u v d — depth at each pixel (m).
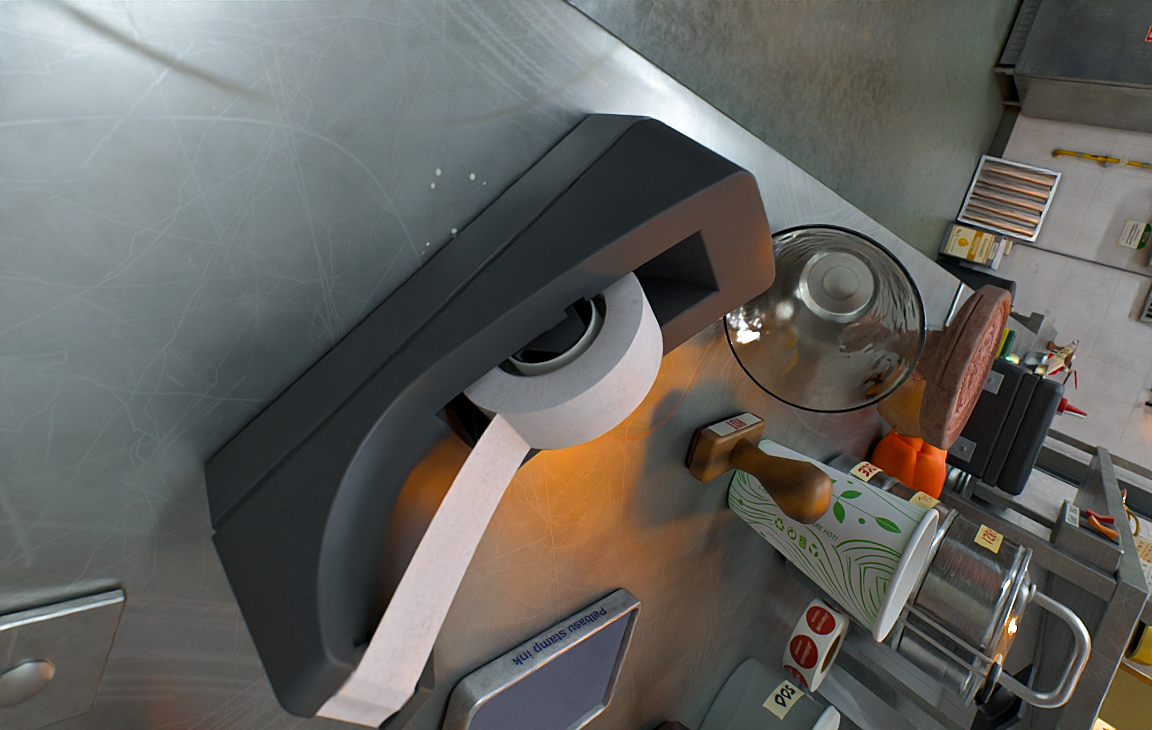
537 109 0.176
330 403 0.134
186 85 0.114
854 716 0.770
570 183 0.165
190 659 0.149
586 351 0.146
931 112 3.024
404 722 0.120
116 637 0.135
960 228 3.949
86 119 0.105
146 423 0.126
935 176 3.427
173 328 0.124
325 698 0.103
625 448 0.270
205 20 0.113
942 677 0.423
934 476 0.590
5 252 0.102
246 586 0.111
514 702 0.246
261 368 0.140
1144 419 3.467
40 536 0.118
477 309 0.141
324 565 0.112
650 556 0.323
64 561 0.123
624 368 0.143
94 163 0.107
